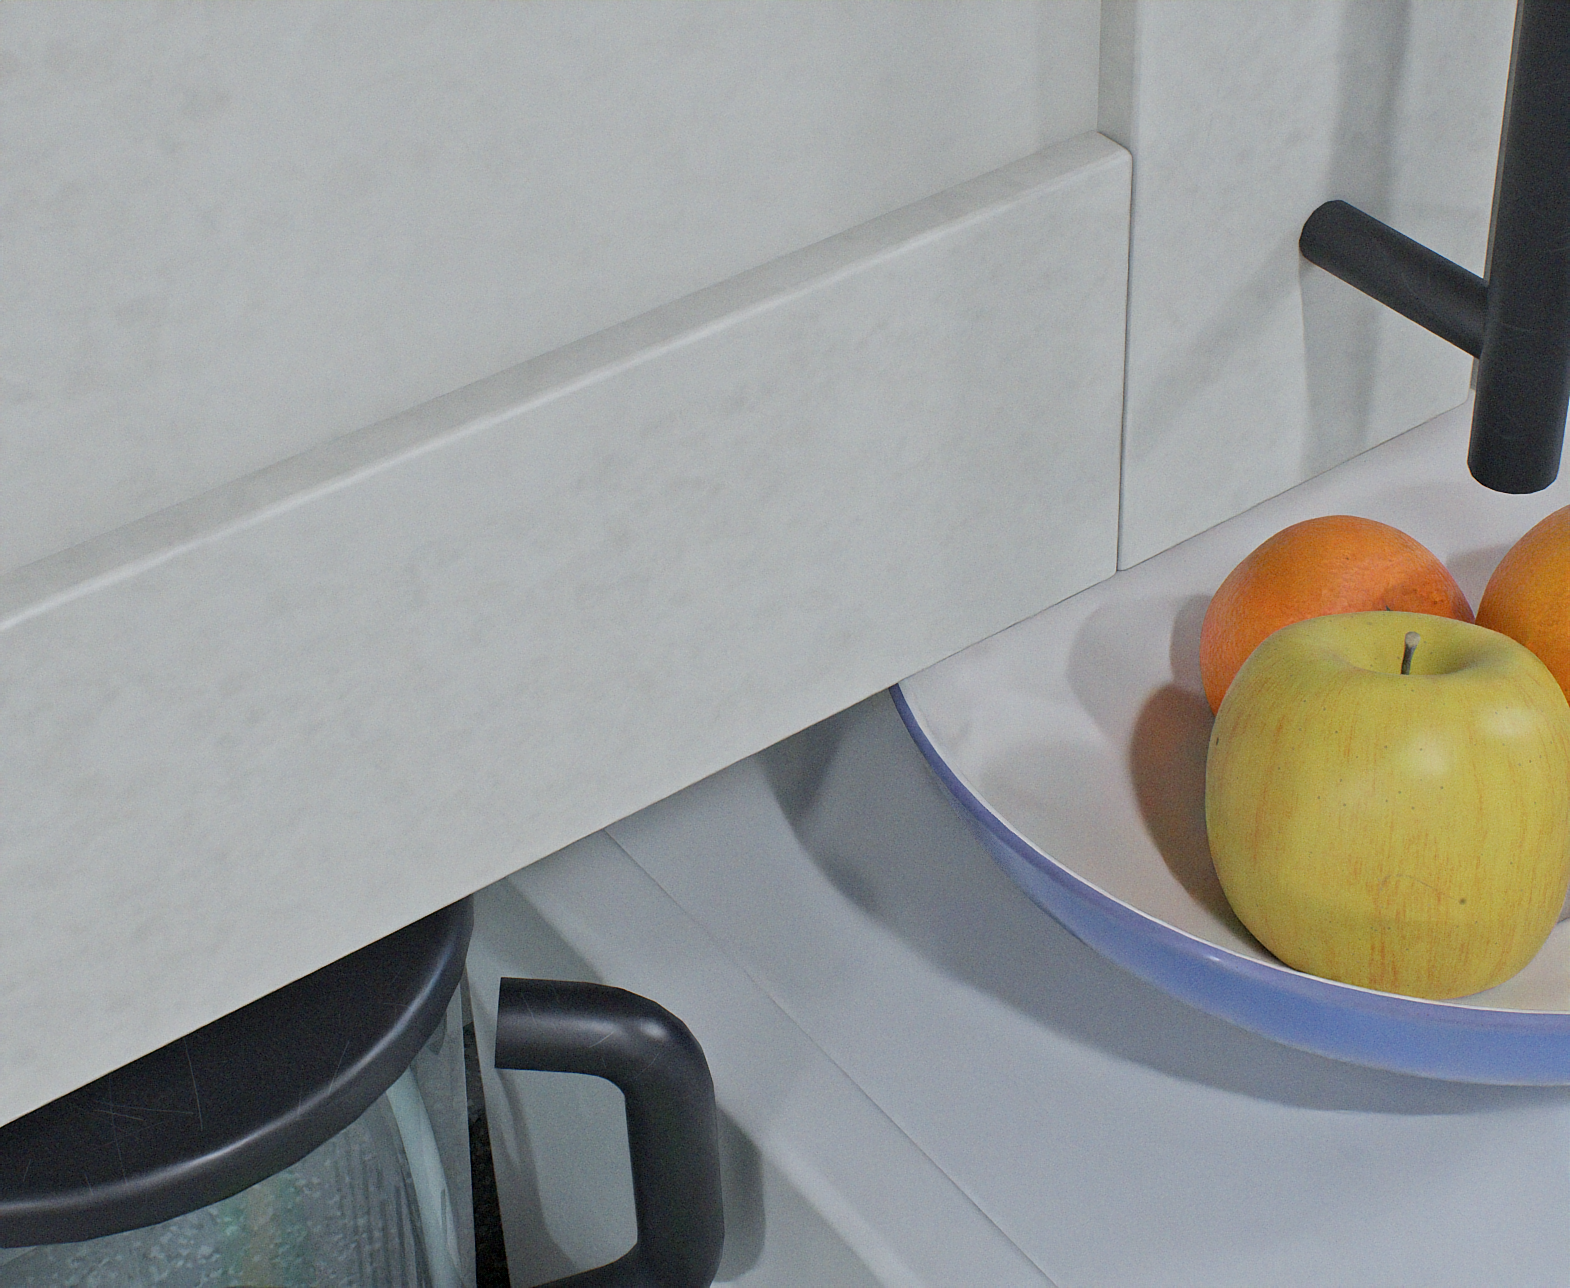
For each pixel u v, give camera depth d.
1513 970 0.593
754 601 0.382
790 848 0.682
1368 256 0.401
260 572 0.332
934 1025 0.635
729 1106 0.622
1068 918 0.574
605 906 0.669
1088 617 0.690
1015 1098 0.617
